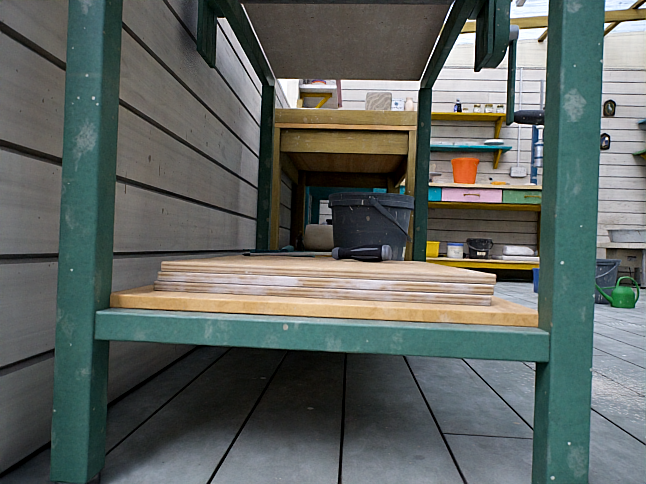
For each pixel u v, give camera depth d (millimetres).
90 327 490
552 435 460
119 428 668
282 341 482
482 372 1055
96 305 496
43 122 562
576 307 459
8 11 499
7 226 509
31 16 534
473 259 4316
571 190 460
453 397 867
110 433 650
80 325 490
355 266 642
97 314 494
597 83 459
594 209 459
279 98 2291
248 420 717
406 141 1835
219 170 1309
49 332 588
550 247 472
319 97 3236
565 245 460
